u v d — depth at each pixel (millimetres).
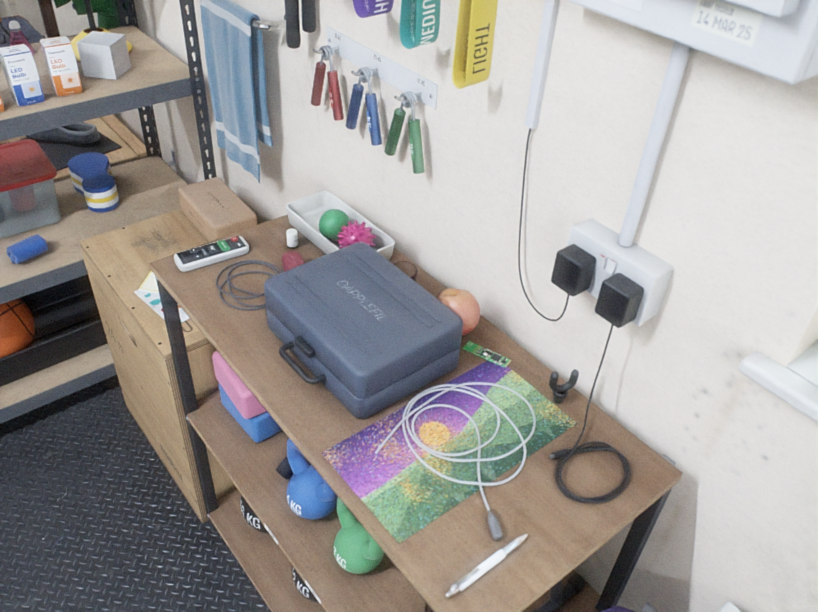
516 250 1189
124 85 1758
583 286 1014
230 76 1639
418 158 1250
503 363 1167
